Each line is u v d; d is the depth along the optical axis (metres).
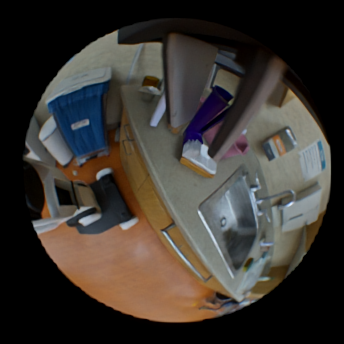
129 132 0.458
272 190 0.465
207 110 0.051
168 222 0.429
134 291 0.394
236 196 0.557
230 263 0.244
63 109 0.194
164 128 0.329
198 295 0.605
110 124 1.031
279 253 0.301
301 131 0.182
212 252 0.238
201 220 0.267
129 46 0.206
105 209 0.672
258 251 0.388
